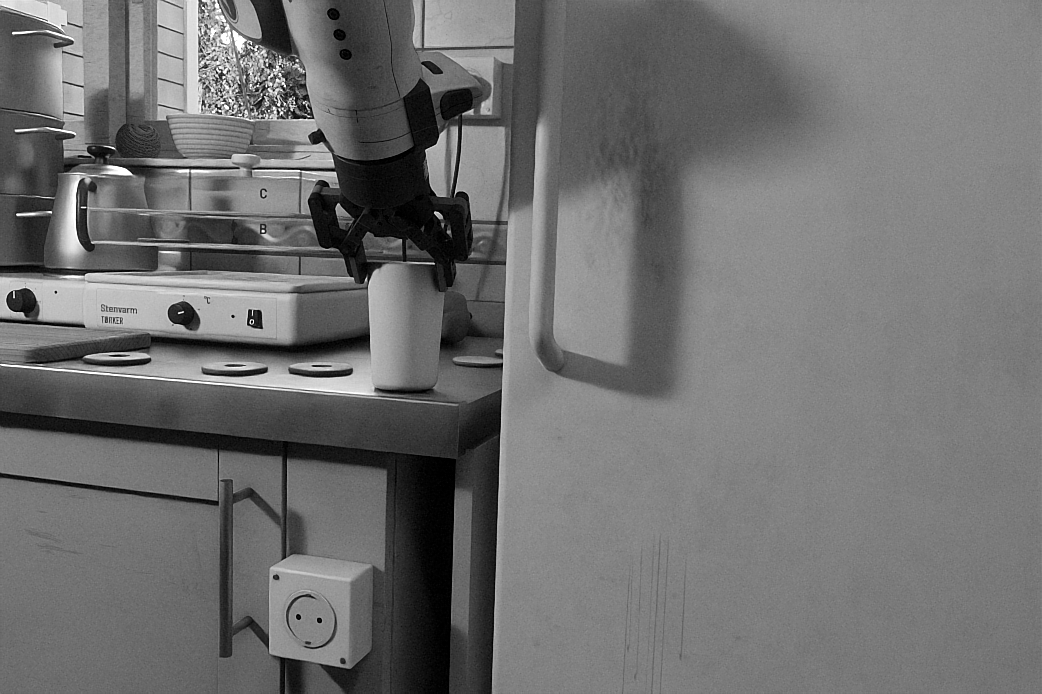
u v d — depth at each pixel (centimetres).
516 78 73.4
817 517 69.8
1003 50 63.5
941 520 67.3
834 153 67.1
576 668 76.3
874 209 66.7
